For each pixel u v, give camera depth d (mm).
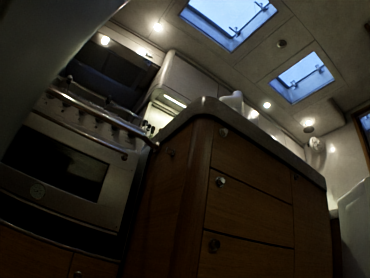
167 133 967
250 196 748
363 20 1208
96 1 235
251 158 839
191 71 1876
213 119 794
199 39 1751
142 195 952
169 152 889
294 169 1023
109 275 751
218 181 674
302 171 1051
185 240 554
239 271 588
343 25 1317
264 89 2095
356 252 943
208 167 684
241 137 854
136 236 814
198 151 710
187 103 1673
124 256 833
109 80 1869
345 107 2247
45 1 142
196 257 531
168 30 1723
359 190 1045
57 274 641
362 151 1945
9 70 133
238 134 858
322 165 2366
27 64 154
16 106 157
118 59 1656
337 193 2044
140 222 839
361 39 1352
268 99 2207
